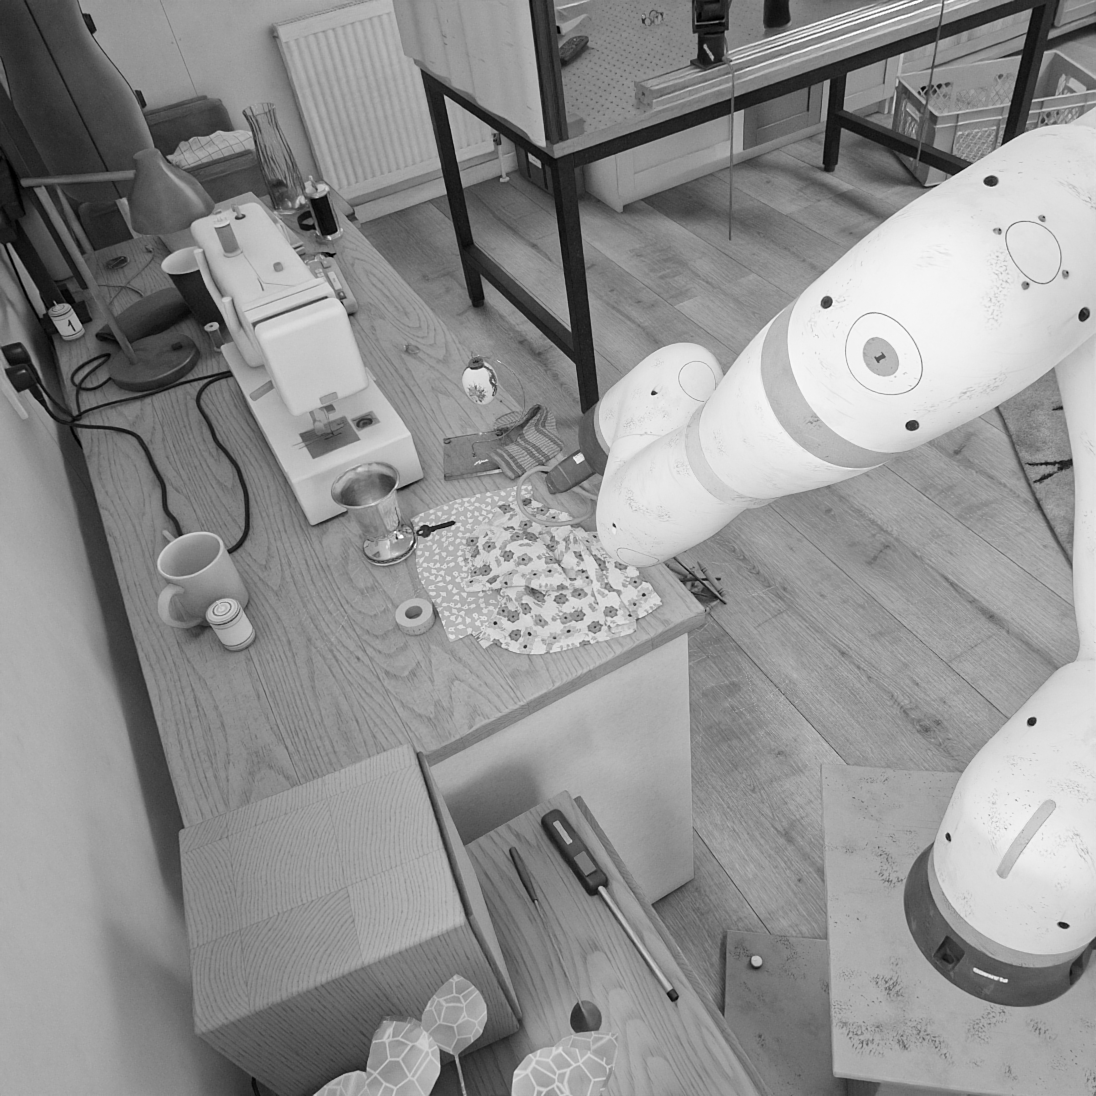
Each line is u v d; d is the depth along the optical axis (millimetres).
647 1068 821
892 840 876
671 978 872
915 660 1876
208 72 3020
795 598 2025
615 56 2299
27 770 725
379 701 1028
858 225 3126
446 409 1397
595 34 2432
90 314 1722
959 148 3427
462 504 1241
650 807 1348
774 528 2181
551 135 1951
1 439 1140
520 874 947
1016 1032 751
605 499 878
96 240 2551
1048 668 1826
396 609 1122
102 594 1279
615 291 3008
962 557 2052
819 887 1575
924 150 2976
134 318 1630
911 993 781
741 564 2113
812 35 2131
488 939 743
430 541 1197
